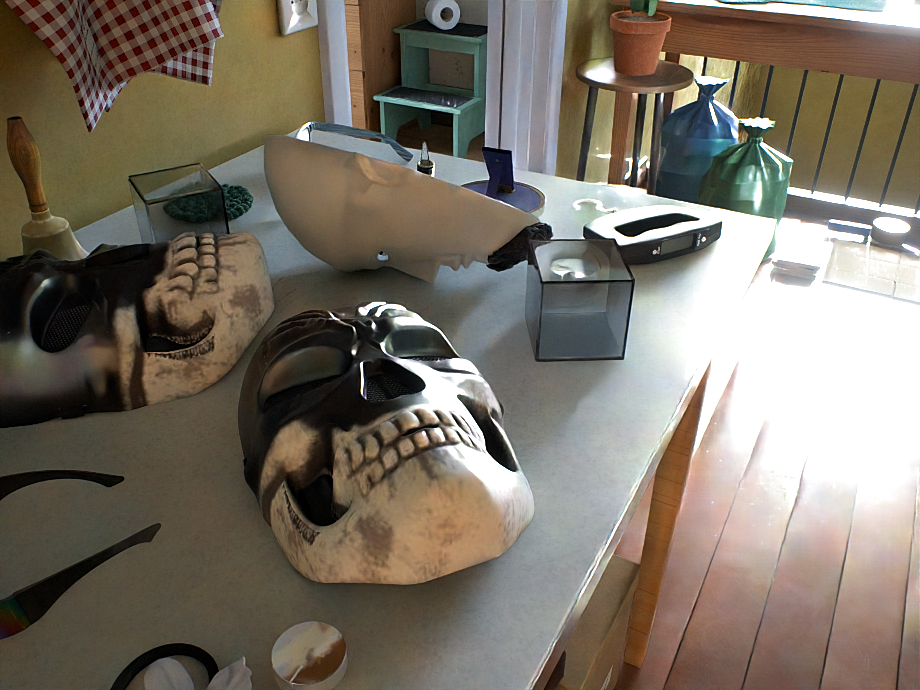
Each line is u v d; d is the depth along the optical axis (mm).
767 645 1361
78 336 603
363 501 453
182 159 1045
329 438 499
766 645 1361
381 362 537
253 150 1122
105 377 610
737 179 2358
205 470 573
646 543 1181
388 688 429
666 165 2681
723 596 1448
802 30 2071
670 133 2661
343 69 1268
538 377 668
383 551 440
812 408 1910
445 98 3221
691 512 1624
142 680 432
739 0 2147
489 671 438
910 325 2223
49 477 539
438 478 429
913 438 1817
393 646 451
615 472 571
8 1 677
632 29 1973
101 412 628
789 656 1343
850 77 4731
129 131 959
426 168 966
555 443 598
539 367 680
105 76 798
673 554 1531
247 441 562
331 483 507
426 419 461
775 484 1692
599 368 679
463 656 446
